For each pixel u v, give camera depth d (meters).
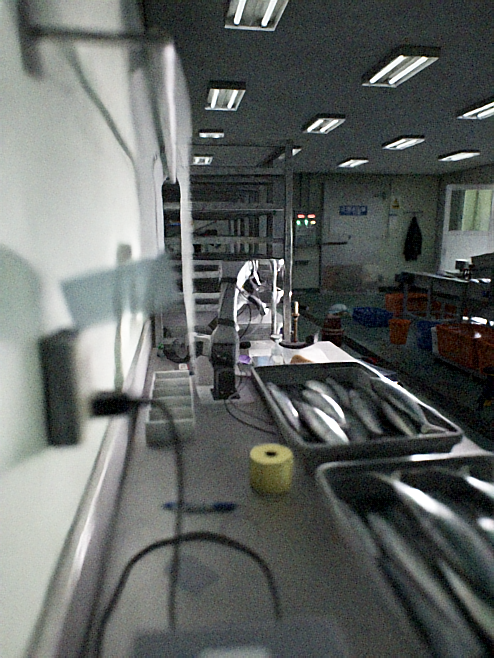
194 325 2.116
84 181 0.732
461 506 0.787
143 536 0.736
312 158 7.759
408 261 10.376
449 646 0.498
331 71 3.567
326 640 0.378
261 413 1.235
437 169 9.174
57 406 0.475
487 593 0.506
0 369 0.366
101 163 0.908
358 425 1.067
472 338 4.116
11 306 0.395
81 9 0.753
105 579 0.645
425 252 10.393
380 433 1.074
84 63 0.764
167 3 2.501
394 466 0.825
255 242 2.073
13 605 0.378
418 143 6.476
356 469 0.815
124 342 1.189
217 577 0.646
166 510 0.804
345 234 9.908
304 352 1.841
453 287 5.341
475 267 4.863
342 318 7.212
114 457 0.793
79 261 0.675
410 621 0.530
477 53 3.216
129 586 0.632
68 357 0.467
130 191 1.479
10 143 0.405
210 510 0.804
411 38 2.964
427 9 2.578
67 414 0.478
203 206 2.009
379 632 0.558
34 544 0.435
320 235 9.961
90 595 0.562
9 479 0.378
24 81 0.449
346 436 1.049
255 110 4.698
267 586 0.631
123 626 0.568
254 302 1.741
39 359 0.468
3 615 0.357
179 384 1.372
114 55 1.175
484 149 6.965
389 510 0.777
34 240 0.465
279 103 4.446
